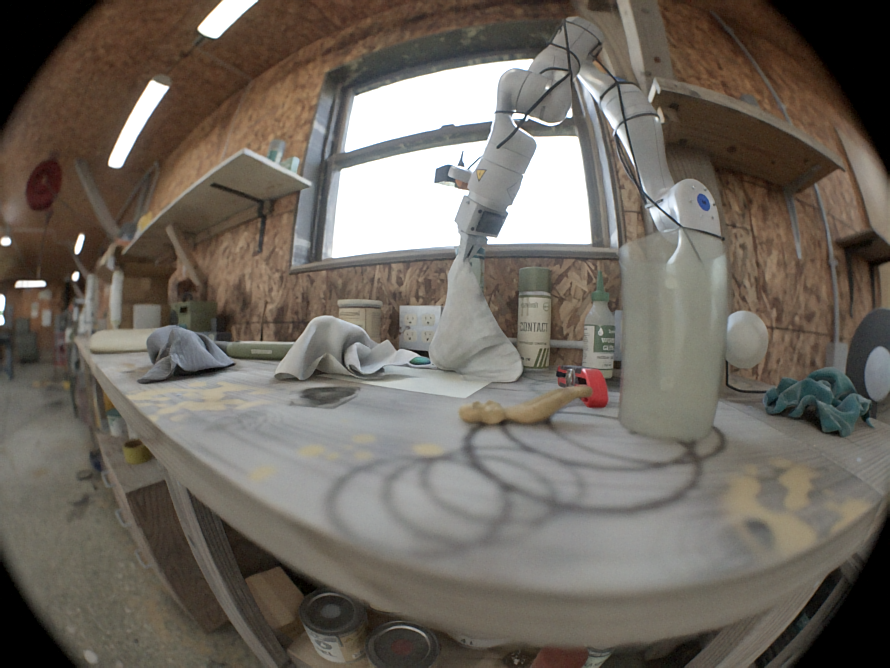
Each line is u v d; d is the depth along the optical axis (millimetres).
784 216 353
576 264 607
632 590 57
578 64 283
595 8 401
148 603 409
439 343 475
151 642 252
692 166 425
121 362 392
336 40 826
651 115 290
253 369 451
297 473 137
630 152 354
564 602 64
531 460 165
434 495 128
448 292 538
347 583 93
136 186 1728
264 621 276
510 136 310
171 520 488
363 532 97
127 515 472
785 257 373
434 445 190
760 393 264
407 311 705
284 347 572
